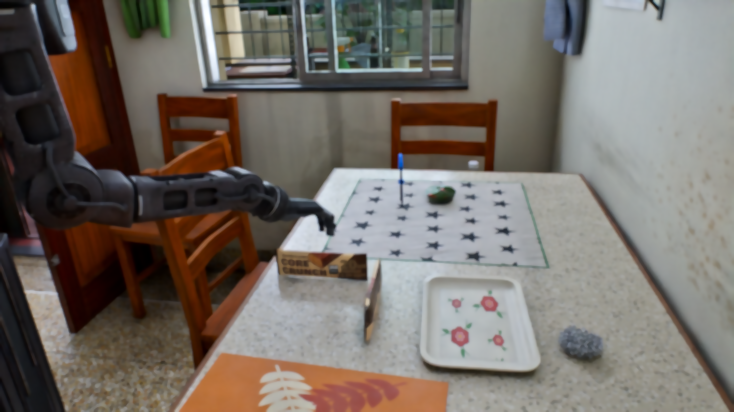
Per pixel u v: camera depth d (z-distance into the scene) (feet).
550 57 6.342
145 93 7.526
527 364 2.454
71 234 6.765
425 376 2.433
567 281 3.157
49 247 6.367
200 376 2.496
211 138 7.254
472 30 6.383
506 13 6.239
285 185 7.700
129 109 7.676
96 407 5.671
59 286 6.588
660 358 2.483
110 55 7.392
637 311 2.842
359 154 7.294
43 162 1.916
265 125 7.381
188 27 7.023
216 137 5.021
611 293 3.016
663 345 2.570
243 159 7.657
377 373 2.454
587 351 2.500
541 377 2.396
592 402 2.241
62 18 2.079
